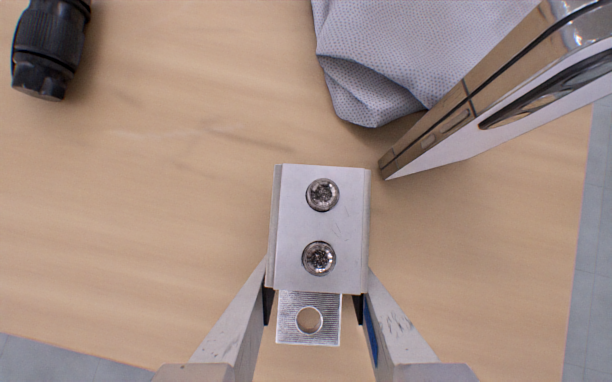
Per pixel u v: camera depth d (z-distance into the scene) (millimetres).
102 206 206
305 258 110
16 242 202
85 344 194
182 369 82
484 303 201
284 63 222
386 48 193
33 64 190
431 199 210
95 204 206
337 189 115
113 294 198
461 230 208
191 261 202
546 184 213
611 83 99
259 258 203
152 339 195
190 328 196
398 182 211
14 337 997
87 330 195
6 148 210
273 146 214
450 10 212
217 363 84
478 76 90
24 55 188
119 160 211
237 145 213
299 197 120
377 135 216
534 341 198
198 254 203
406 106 201
